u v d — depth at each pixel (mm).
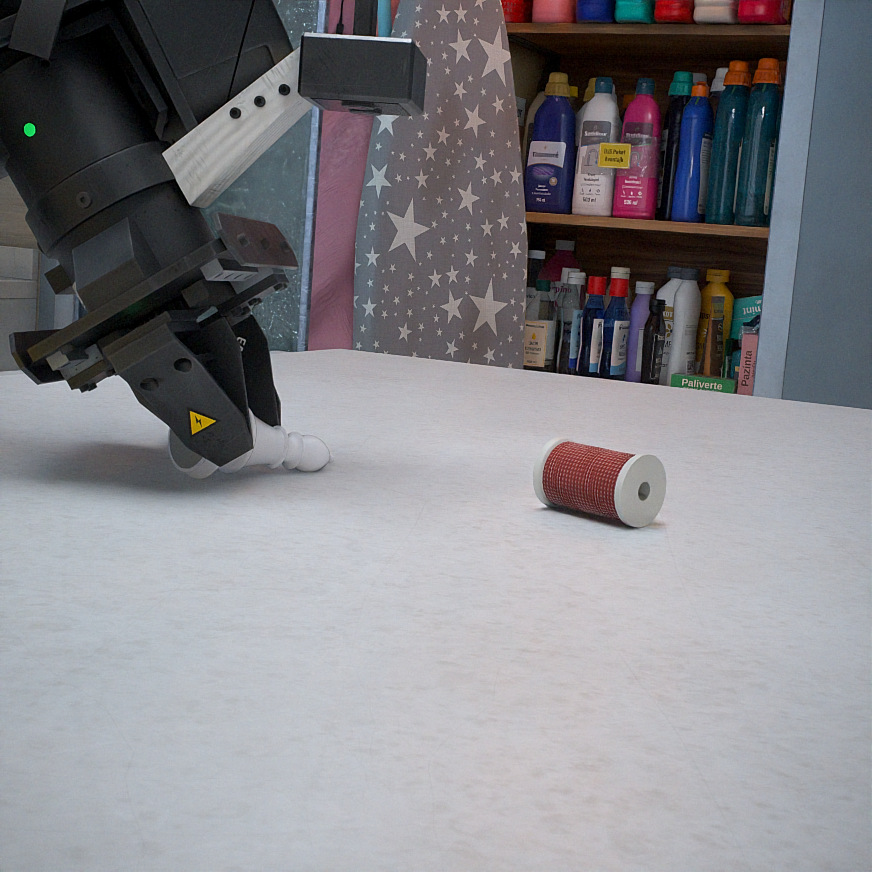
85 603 361
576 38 2720
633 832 245
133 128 534
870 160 1732
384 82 516
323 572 413
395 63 514
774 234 1787
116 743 268
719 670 345
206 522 469
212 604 370
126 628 342
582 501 523
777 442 793
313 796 250
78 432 638
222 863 221
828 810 262
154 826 233
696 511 558
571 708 308
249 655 329
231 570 407
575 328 2748
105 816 235
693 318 2702
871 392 1756
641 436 774
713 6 2505
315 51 517
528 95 2970
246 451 529
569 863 231
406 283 2267
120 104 534
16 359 503
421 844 234
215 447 525
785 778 276
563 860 232
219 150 533
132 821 234
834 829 253
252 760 264
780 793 268
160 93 539
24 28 507
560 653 349
